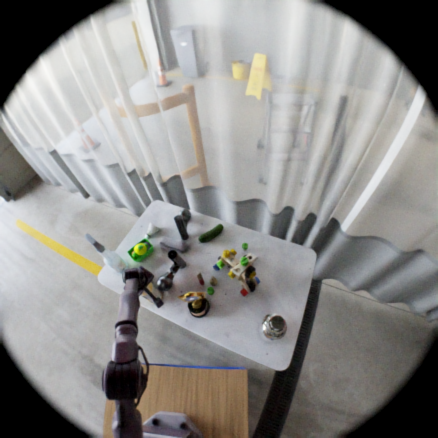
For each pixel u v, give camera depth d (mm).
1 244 2127
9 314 1660
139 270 618
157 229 1111
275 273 959
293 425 1146
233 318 867
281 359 767
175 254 885
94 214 2238
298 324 832
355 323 1448
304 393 1245
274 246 1035
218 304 904
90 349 1489
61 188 2538
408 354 1269
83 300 1711
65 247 2029
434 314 1238
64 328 1585
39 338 1541
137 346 407
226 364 1388
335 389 1233
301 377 1300
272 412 1318
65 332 1566
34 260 1971
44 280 1839
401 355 1276
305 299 884
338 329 1440
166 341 1498
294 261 983
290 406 1213
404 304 1470
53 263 1935
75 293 1750
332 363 1324
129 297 503
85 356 1461
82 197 2404
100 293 1738
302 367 1333
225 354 1424
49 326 1597
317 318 1499
